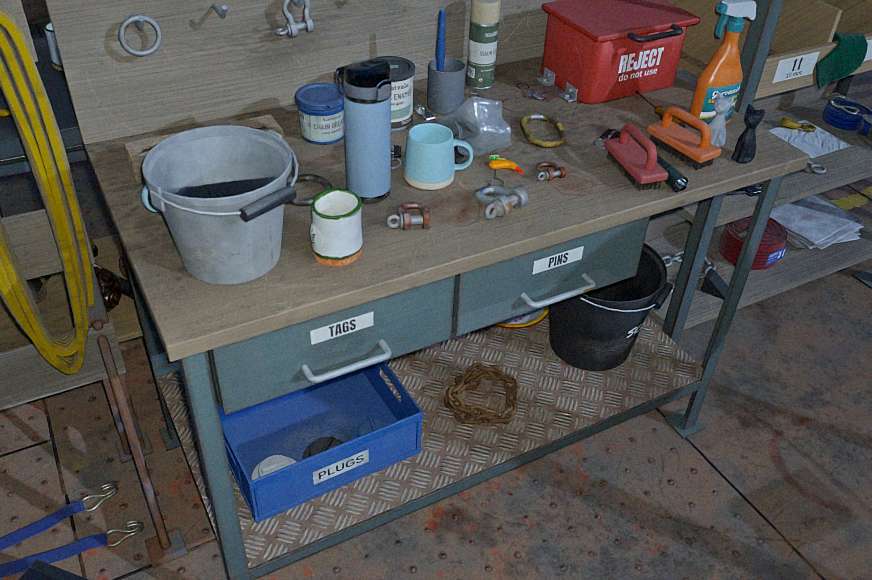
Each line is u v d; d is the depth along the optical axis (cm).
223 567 185.2
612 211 149.2
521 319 224.6
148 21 148.1
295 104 176.7
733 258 254.2
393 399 191.9
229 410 131.9
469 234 141.6
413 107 177.9
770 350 249.7
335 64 175.9
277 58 168.6
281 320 124.5
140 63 155.8
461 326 148.0
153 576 182.8
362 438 172.6
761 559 192.7
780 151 169.4
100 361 184.3
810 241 259.6
